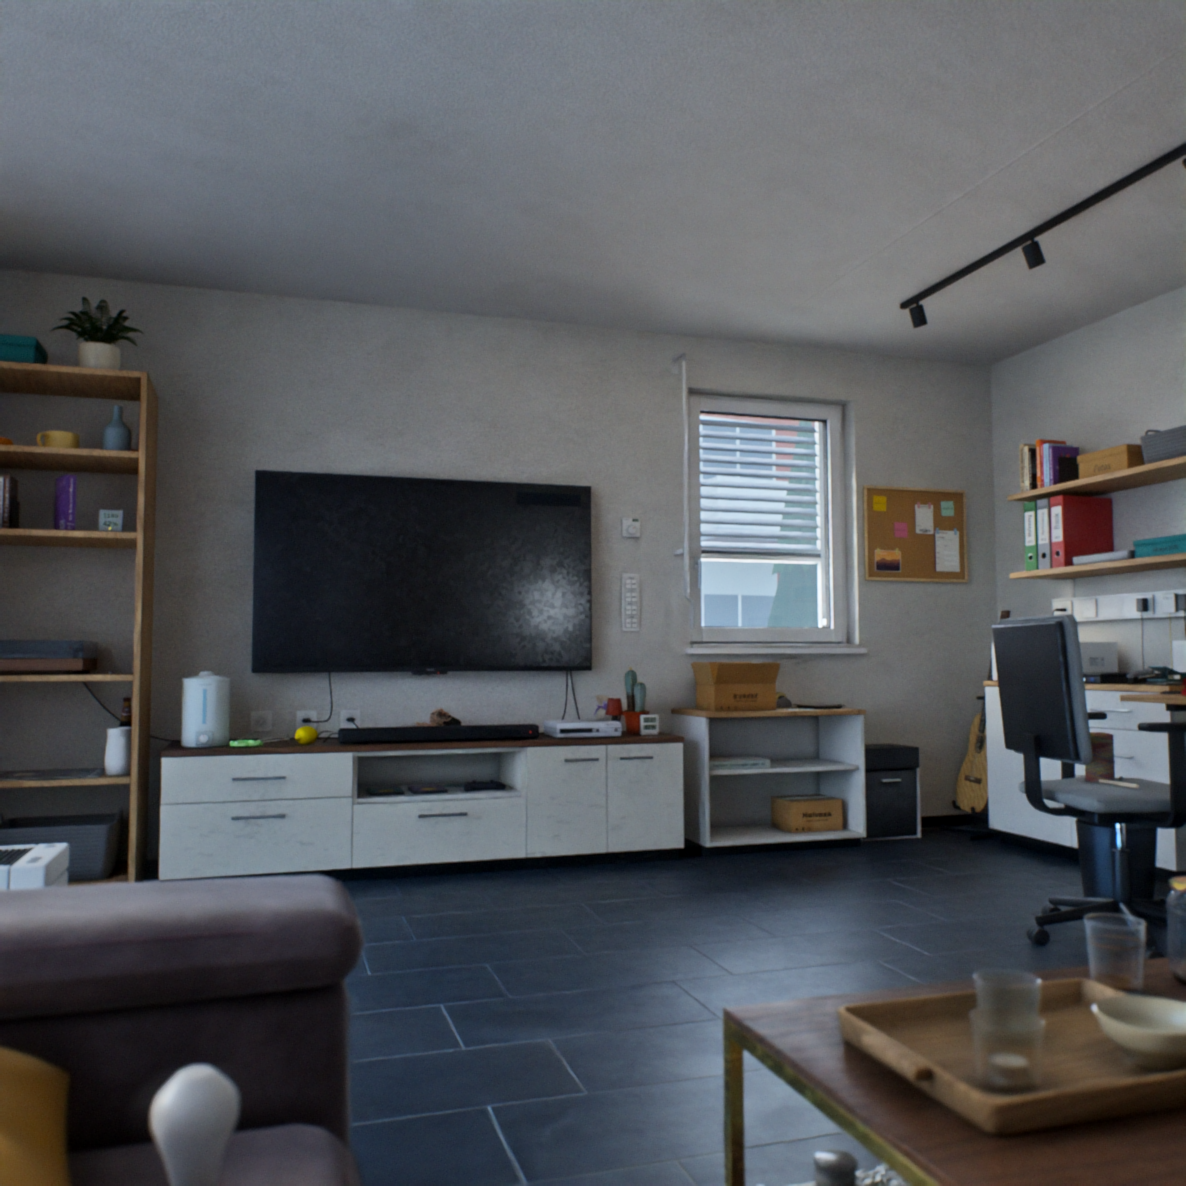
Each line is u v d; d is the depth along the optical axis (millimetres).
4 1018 940
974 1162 907
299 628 4295
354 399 4496
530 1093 2040
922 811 5216
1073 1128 972
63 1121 821
